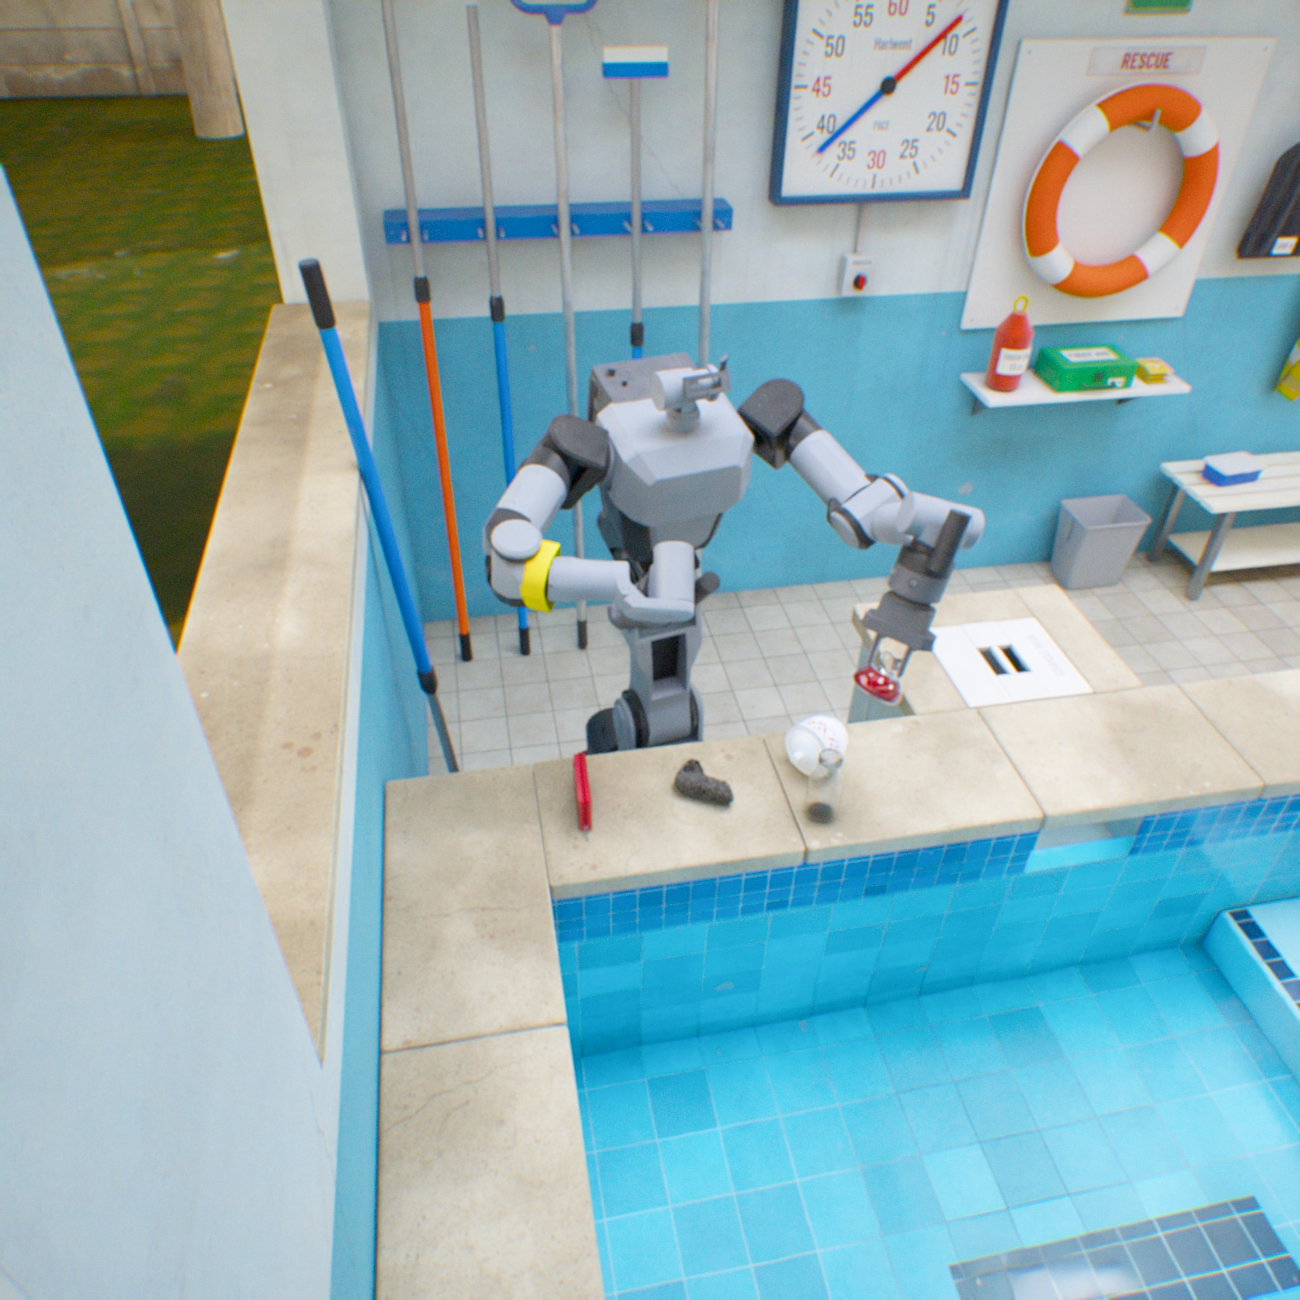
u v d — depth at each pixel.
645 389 1.896
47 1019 0.471
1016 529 3.900
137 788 0.617
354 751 1.550
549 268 2.965
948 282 3.222
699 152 2.844
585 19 2.595
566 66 2.652
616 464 1.821
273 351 2.442
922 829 1.804
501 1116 1.390
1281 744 1.989
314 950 1.137
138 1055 0.575
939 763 1.933
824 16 2.645
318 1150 1.010
